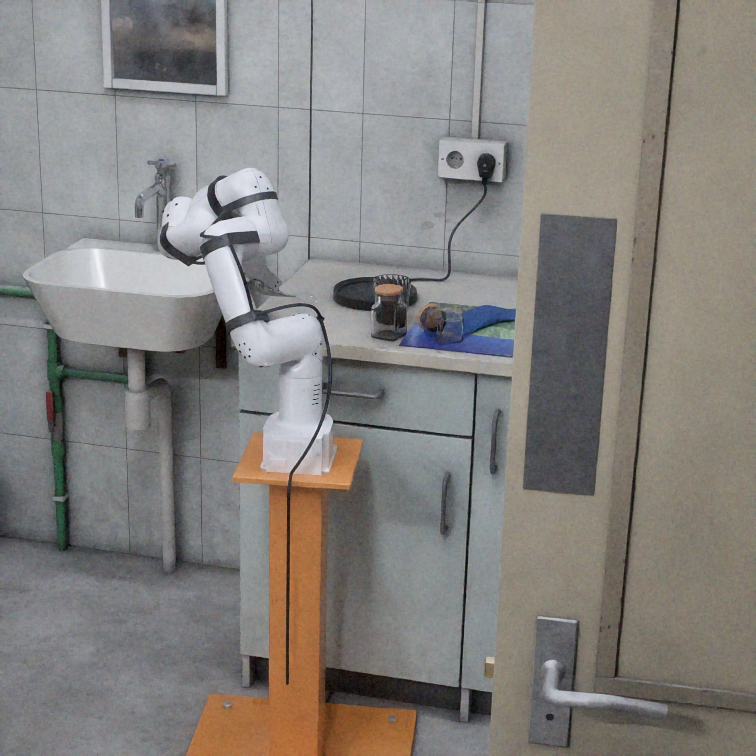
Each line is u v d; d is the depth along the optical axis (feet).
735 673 5.081
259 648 11.012
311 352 9.176
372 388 10.118
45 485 13.142
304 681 9.891
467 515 10.263
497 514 10.207
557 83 4.537
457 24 10.994
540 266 4.731
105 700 11.023
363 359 9.957
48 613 12.176
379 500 10.382
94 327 11.184
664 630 5.076
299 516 9.488
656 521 4.950
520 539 5.062
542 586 5.105
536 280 4.749
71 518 13.191
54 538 13.302
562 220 4.670
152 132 11.829
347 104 11.385
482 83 11.093
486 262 11.536
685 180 4.563
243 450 10.504
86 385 12.717
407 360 9.885
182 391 12.520
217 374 12.392
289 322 9.092
